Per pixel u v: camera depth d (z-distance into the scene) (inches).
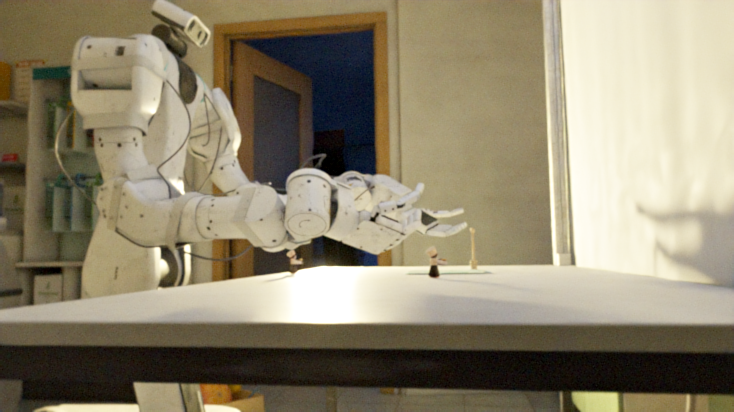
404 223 45.24
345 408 114.95
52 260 137.29
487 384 16.97
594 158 59.15
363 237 41.96
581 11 62.77
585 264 64.35
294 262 57.19
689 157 35.05
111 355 18.93
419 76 130.91
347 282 40.10
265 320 18.15
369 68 284.05
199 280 134.75
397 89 131.57
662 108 38.44
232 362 18.26
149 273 48.13
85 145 134.42
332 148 194.25
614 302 22.31
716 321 16.19
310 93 172.22
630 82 45.89
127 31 142.85
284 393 128.03
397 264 128.27
